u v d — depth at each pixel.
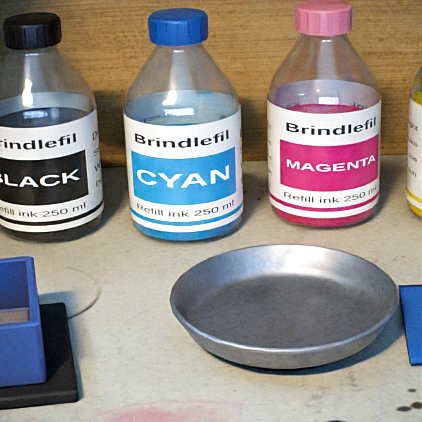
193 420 0.483
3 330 0.485
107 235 0.666
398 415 0.480
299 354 0.494
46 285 0.607
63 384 0.500
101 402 0.498
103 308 0.581
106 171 0.764
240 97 0.753
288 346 0.524
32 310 0.498
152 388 0.508
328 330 0.536
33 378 0.498
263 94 0.753
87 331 0.559
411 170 0.662
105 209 0.702
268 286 0.581
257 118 0.760
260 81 0.749
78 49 0.733
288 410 0.487
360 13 0.732
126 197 0.719
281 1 0.726
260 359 0.499
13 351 0.490
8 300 0.556
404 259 0.622
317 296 0.569
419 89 0.675
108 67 0.740
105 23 0.727
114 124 0.757
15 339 0.488
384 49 0.743
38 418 0.487
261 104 0.756
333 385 0.505
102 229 0.674
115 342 0.548
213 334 0.537
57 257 0.640
